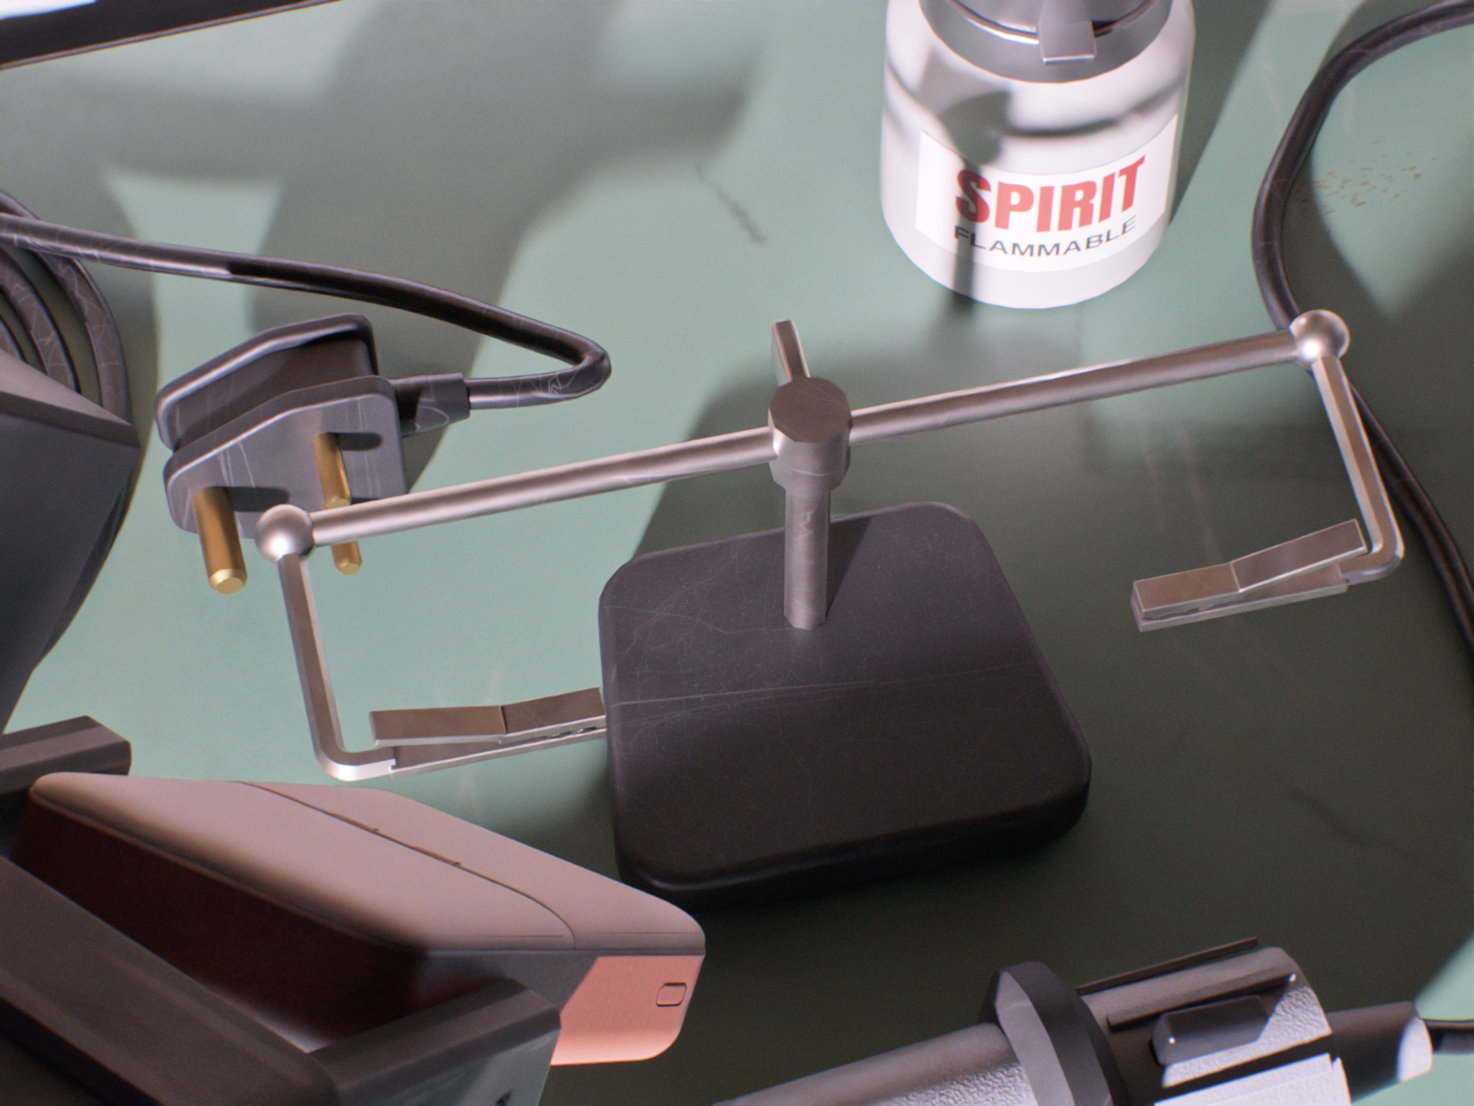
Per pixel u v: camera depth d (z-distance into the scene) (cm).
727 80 86.0
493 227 84.1
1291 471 80.9
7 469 38.0
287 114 85.6
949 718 76.5
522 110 85.6
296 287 82.0
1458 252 83.6
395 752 69.8
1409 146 85.0
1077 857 76.6
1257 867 76.4
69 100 85.8
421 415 79.1
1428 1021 71.6
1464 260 83.5
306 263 82.0
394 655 78.9
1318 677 78.5
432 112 85.6
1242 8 86.9
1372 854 76.6
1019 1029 69.1
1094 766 77.6
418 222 84.1
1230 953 71.4
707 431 81.5
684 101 85.7
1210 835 76.8
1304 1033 69.3
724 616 77.6
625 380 82.1
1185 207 84.2
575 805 77.2
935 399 73.0
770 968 75.4
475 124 85.4
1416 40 86.2
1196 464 81.0
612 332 82.7
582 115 85.5
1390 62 86.2
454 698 78.4
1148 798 77.2
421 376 79.4
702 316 82.9
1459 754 77.6
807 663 77.1
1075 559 79.9
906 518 78.7
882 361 82.3
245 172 84.8
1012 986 69.8
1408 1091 74.1
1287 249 83.7
